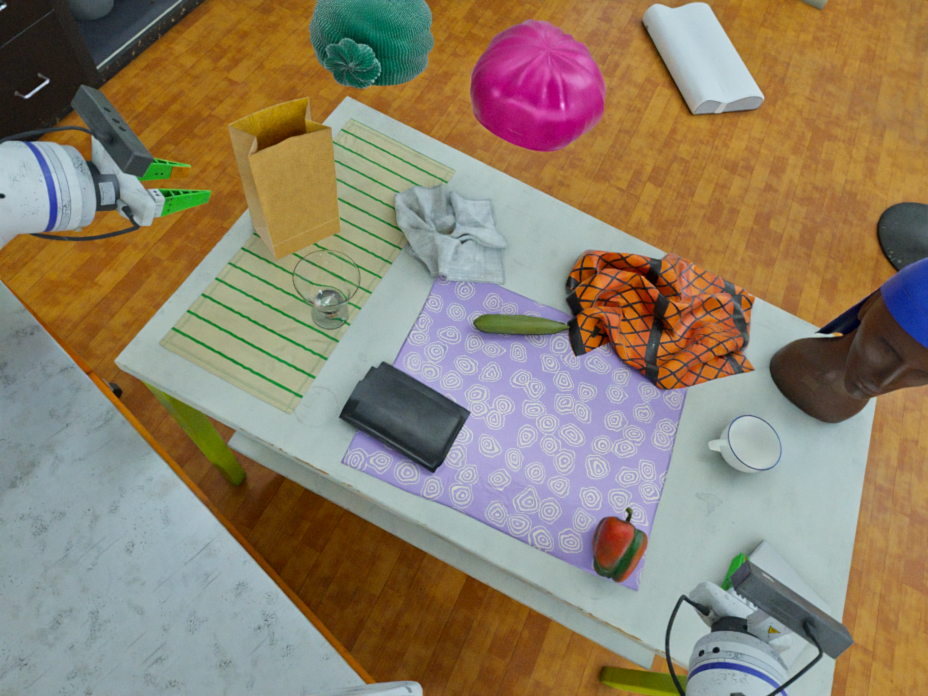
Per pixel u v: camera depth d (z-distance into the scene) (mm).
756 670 603
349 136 1195
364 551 1630
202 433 1251
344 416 932
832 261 2361
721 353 1075
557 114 818
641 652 1360
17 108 1870
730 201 2410
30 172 647
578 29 2710
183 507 925
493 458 963
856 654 1728
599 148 2417
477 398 1002
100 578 868
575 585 900
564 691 1565
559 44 826
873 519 1917
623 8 2829
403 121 2309
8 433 930
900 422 2091
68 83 1993
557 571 905
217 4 2411
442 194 1150
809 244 2380
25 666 810
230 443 1408
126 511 910
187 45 2294
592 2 2810
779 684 601
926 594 1839
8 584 847
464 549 908
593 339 1081
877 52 3009
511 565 898
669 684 1242
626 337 1099
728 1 2989
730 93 2582
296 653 867
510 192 1202
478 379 1017
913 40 3105
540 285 1119
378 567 1619
